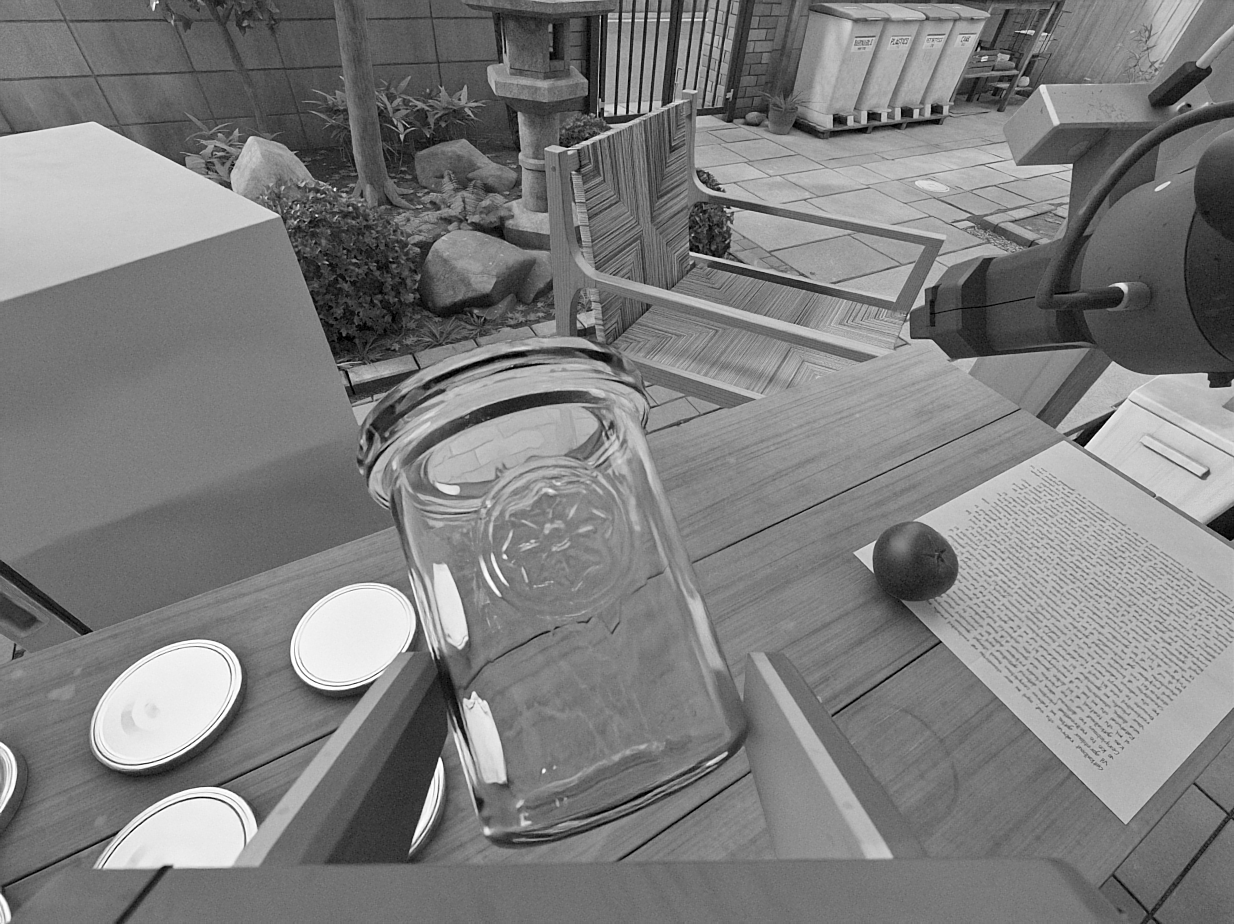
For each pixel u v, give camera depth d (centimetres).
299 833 6.5
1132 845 34.9
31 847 31.4
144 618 41.2
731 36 384.4
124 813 32.8
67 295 51.8
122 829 31.4
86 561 63.9
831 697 40.3
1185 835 101.8
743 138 389.3
